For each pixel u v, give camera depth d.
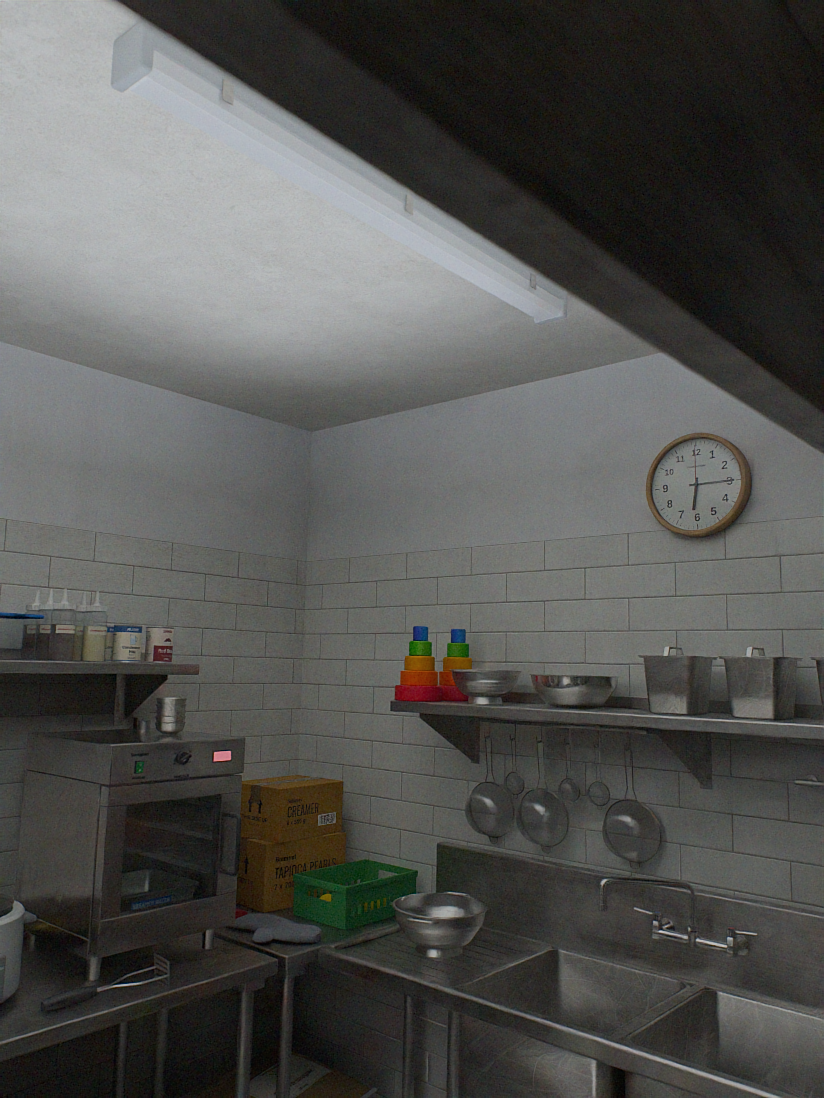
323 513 3.646
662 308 0.628
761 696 2.181
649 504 2.648
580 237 0.528
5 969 2.096
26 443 2.813
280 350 2.789
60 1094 2.751
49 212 1.964
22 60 1.469
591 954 2.597
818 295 1.020
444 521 3.219
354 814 3.340
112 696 2.975
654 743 2.598
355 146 0.441
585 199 0.613
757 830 2.381
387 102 0.407
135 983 2.191
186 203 1.911
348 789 3.375
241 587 3.415
